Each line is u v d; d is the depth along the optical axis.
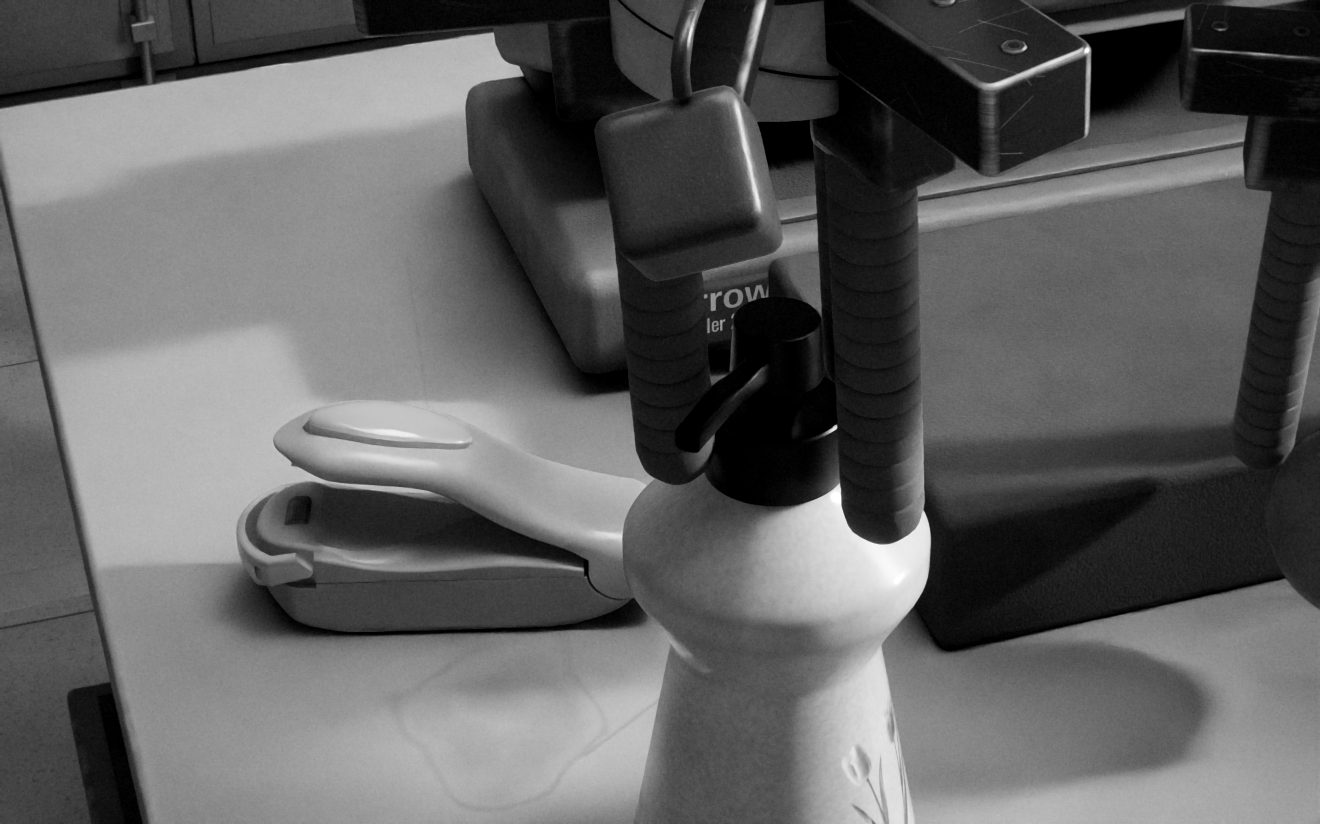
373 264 0.947
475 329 0.910
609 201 0.431
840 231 0.513
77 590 2.234
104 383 0.887
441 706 0.746
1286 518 0.705
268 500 0.786
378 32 0.504
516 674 0.757
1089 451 0.762
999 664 0.756
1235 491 0.761
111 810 1.758
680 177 0.428
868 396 0.533
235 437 0.859
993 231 0.866
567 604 0.768
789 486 0.578
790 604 0.576
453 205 0.982
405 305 0.924
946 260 0.852
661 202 0.428
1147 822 0.701
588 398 0.874
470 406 0.871
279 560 0.758
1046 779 0.716
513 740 0.733
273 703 0.748
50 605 2.219
